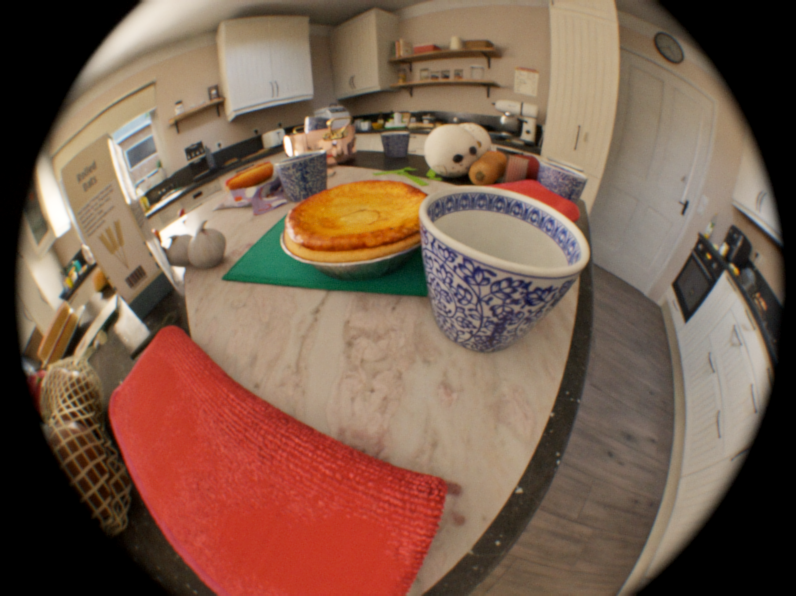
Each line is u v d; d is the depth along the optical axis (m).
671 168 0.602
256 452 0.052
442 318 0.111
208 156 1.296
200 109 0.956
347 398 0.100
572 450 0.629
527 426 0.082
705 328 0.417
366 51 1.403
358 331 0.130
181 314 0.142
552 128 0.925
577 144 0.873
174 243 0.172
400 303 0.146
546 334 0.121
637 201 1.028
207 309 0.144
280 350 0.120
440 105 1.768
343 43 1.420
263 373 0.107
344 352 0.120
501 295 0.073
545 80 0.994
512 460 0.072
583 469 0.539
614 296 1.313
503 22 0.770
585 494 0.439
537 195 0.228
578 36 0.357
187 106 0.874
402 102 1.984
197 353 0.087
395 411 0.095
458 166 0.318
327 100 2.024
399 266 0.161
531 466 0.069
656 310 1.131
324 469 0.052
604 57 0.351
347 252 0.121
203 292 0.161
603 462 0.521
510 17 0.692
